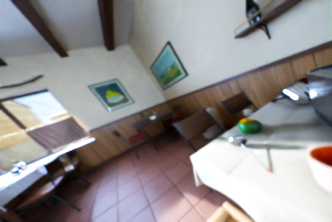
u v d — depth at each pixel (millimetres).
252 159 303
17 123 1985
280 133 365
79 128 2170
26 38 1648
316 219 159
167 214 862
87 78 2296
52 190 1236
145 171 1563
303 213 170
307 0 671
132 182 1427
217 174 324
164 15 1460
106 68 2445
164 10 1417
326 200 173
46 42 1832
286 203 188
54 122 2029
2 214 995
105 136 2408
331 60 733
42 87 2045
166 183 1188
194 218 766
